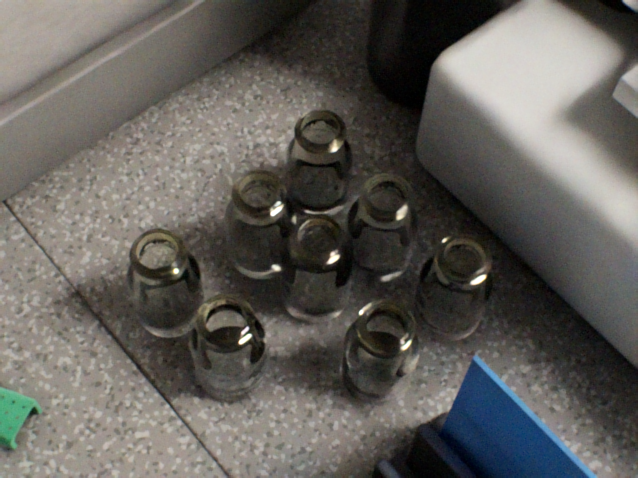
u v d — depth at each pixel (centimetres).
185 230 53.7
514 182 47.7
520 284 52.8
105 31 52.0
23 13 47.0
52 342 50.5
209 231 53.7
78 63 51.3
